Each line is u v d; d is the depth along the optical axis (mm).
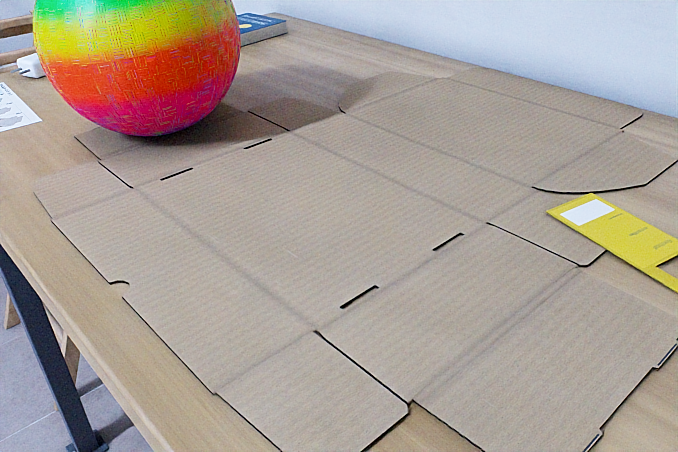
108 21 545
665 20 677
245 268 468
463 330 401
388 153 634
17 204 569
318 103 772
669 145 639
